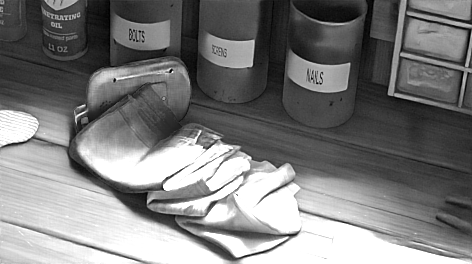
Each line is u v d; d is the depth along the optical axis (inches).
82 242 48.32
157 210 49.70
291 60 55.50
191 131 53.25
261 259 48.08
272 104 57.77
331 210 51.10
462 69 51.46
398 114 57.79
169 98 54.17
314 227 50.03
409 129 56.76
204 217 48.78
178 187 49.37
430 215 51.28
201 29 56.68
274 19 64.96
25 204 49.99
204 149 52.15
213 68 56.85
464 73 51.61
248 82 57.09
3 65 59.06
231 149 52.37
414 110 58.19
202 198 49.21
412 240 49.93
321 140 55.48
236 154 53.33
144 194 51.12
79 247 47.95
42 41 61.26
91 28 62.71
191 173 50.33
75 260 47.28
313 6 57.05
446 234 50.26
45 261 47.11
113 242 48.33
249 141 55.01
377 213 51.14
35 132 54.27
